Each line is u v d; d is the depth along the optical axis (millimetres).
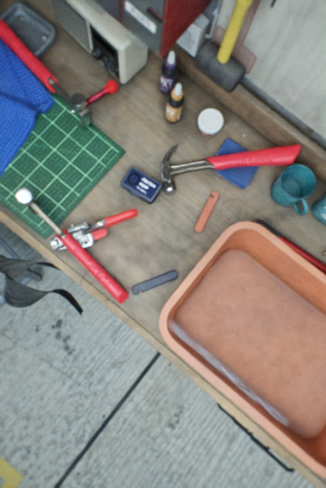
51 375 1800
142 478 1758
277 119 1017
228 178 1053
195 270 870
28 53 1015
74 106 935
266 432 965
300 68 814
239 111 1080
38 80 1073
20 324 1828
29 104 1051
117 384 1815
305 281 935
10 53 1058
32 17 1095
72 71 1089
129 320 985
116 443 1773
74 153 1046
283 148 1009
